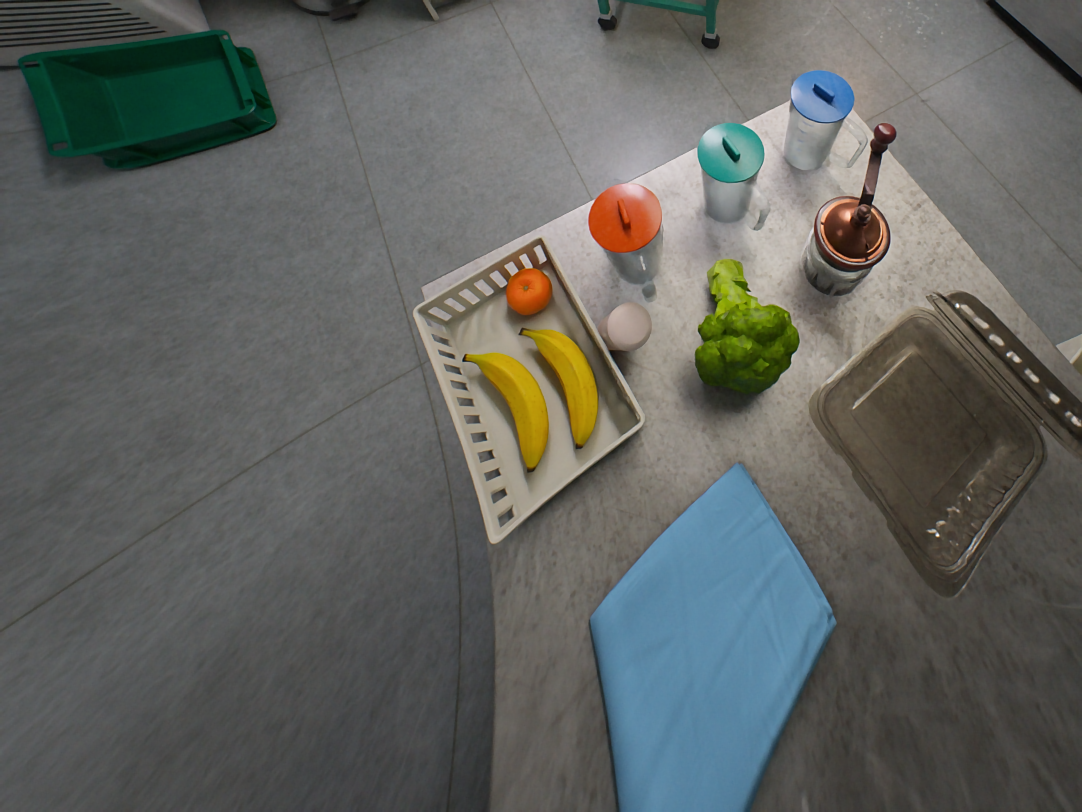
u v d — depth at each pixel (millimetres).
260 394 1509
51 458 1494
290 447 1451
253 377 1528
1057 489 715
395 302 1618
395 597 1320
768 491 696
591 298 815
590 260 844
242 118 1850
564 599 646
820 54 2156
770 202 903
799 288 831
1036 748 633
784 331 690
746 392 694
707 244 863
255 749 1275
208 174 1822
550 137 1925
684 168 931
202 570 1376
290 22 2158
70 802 1293
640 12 2243
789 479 703
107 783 1292
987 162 1924
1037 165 1924
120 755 1300
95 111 1884
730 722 611
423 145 1893
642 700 614
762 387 683
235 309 1613
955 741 626
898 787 613
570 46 2140
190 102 1953
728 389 756
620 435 720
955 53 2178
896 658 639
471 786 1229
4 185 1813
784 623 637
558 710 619
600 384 751
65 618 1379
